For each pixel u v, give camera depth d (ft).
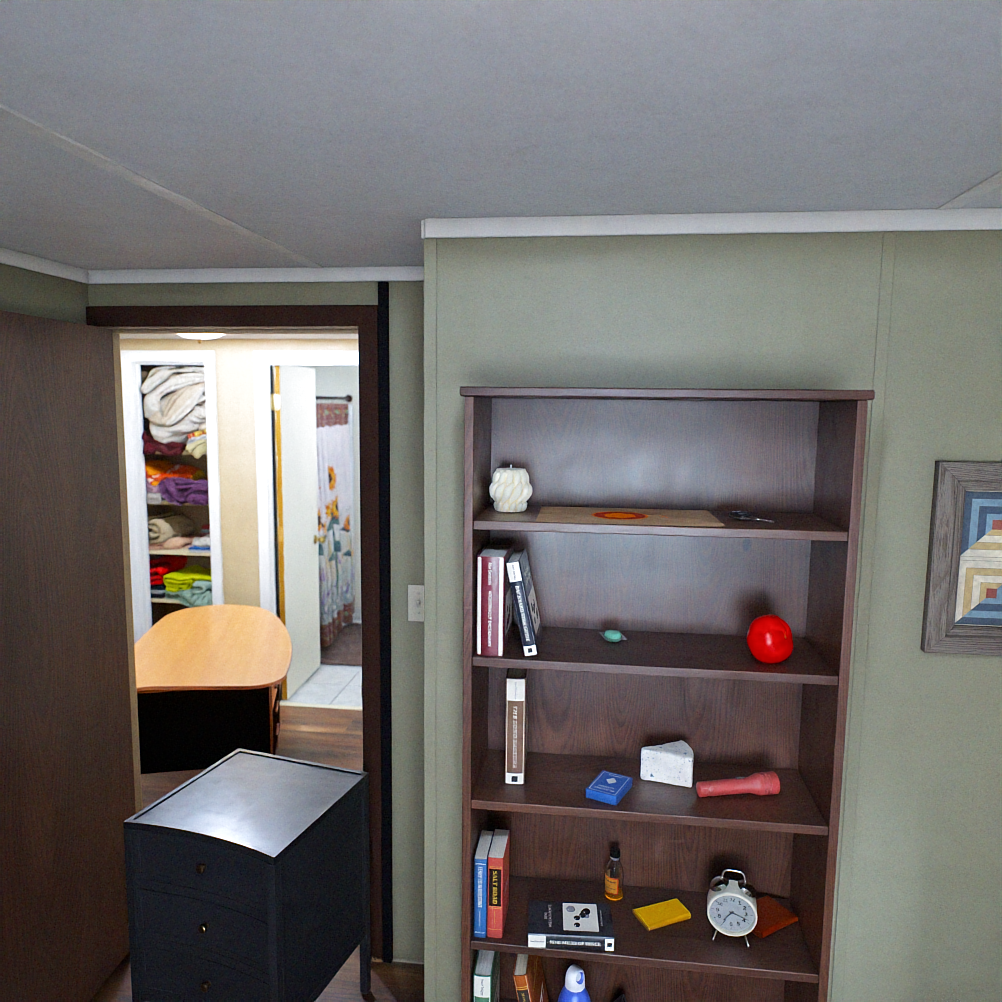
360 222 5.591
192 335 11.267
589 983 5.949
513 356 5.494
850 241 5.127
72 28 2.719
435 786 5.944
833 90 3.174
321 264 7.309
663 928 5.335
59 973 7.133
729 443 5.340
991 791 5.436
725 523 4.833
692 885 5.752
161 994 6.775
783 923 5.335
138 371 14.853
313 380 16.502
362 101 3.347
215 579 14.929
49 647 6.898
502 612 4.943
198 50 2.878
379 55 2.902
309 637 16.613
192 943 6.628
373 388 7.502
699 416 5.344
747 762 5.590
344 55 2.906
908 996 5.686
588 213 5.253
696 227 5.205
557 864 5.866
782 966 4.985
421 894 8.133
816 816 4.913
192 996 6.701
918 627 5.366
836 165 4.153
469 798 5.052
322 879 6.865
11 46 2.863
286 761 7.805
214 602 14.992
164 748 9.779
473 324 5.502
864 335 5.185
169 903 6.650
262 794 7.144
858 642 5.420
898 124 3.545
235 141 3.880
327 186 4.669
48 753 6.914
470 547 4.852
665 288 5.310
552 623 5.649
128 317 7.733
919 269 5.095
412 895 8.147
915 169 4.207
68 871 7.236
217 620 12.566
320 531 17.860
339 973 8.080
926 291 5.105
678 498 5.428
